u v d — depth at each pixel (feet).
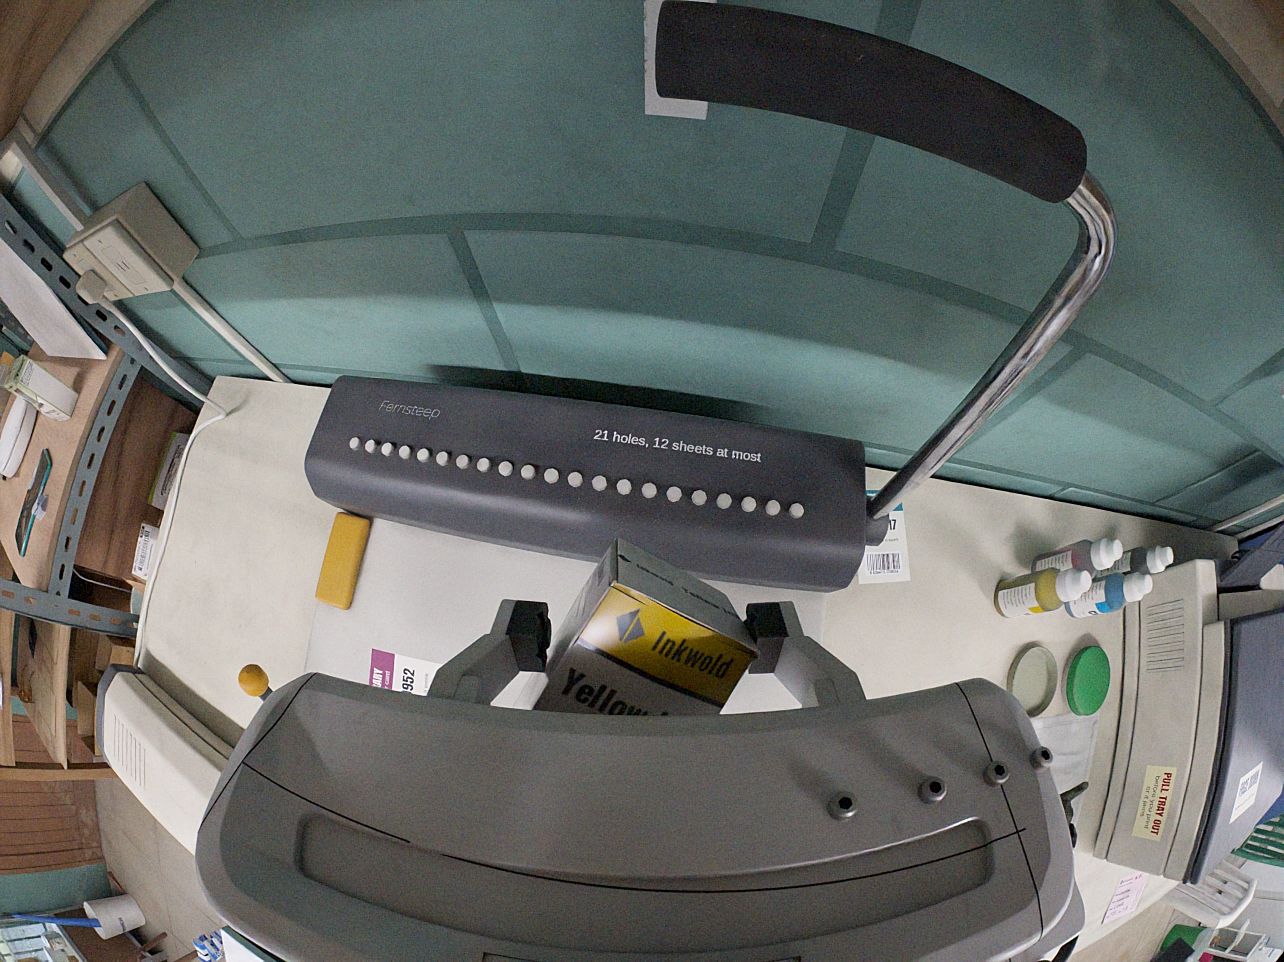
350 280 0.931
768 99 0.273
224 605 1.166
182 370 1.468
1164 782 0.544
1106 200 0.237
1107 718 0.921
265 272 0.907
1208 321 0.405
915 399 0.998
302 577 1.215
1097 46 0.193
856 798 0.223
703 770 0.263
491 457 0.894
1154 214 0.332
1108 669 0.931
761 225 0.661
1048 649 1.061
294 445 1.389
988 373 0.508
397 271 0.892
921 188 0.509
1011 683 1.012
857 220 0.600
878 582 1.188
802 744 0.274
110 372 1.058
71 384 1.051
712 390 1.160
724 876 0.199
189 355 1.468
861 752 0.261
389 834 0.203
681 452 0.890
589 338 1.039
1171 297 0.429
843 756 0.260
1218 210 0.234
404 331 1.125
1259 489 0.706
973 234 0.545
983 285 0.628
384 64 0.433
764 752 0.272
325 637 0.937
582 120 0.532
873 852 0.197
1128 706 0.870
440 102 0.505
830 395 1.070
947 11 0.266
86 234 0.517
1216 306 0.366
